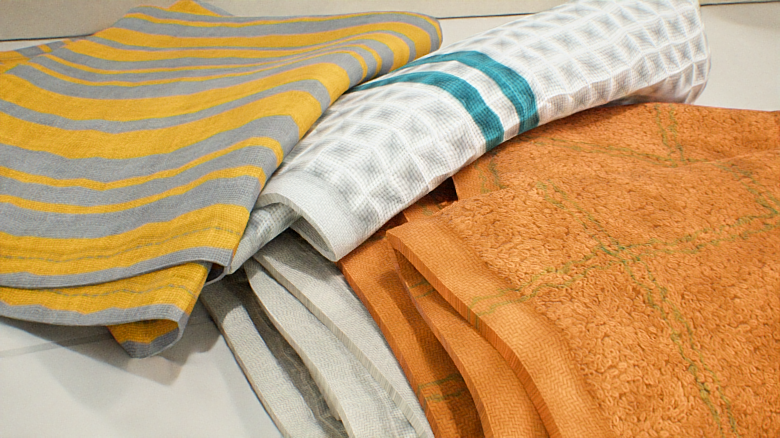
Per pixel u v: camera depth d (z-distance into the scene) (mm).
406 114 353
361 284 338
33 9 480
